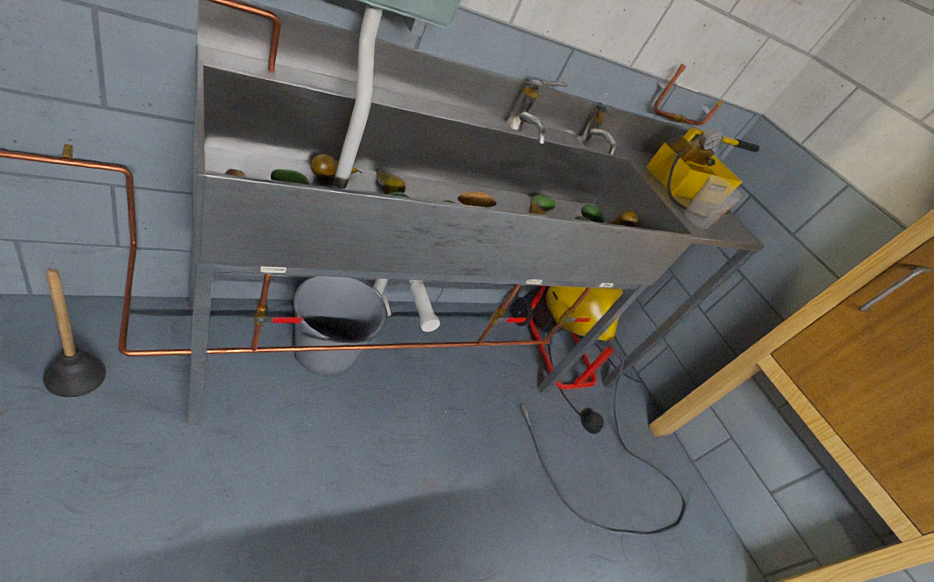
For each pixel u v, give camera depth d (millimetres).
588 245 1311
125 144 1222
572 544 1607
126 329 1196
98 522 1171
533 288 2212
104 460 1261
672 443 2110
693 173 1554
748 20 1510
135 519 1202
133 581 1123
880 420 1422
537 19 1301
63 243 1380
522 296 2305
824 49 1680
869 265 1452
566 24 1337
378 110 1256
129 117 1177
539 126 1359
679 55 1530
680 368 2138
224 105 1128
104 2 998
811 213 1702
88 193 1289
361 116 1121
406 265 1150
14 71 1041
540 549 1553
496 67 1372
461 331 2076
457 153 1436
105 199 1316
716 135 1531
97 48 1056
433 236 1103
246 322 1700
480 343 1624
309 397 1601
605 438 1980
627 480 1877
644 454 2003
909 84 1483
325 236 1006
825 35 1653
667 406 2190
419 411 1728
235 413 1472
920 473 1346
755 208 1870
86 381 1331
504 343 1676
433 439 1674
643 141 1756
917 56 1469
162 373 1468
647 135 1739
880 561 1418
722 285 1978
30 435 1237
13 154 1105
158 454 1317
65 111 1127
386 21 1190
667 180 1619
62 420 1285
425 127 1336
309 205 935
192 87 1169
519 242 1213
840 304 1514
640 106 1640
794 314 1626
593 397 2114
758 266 1855
